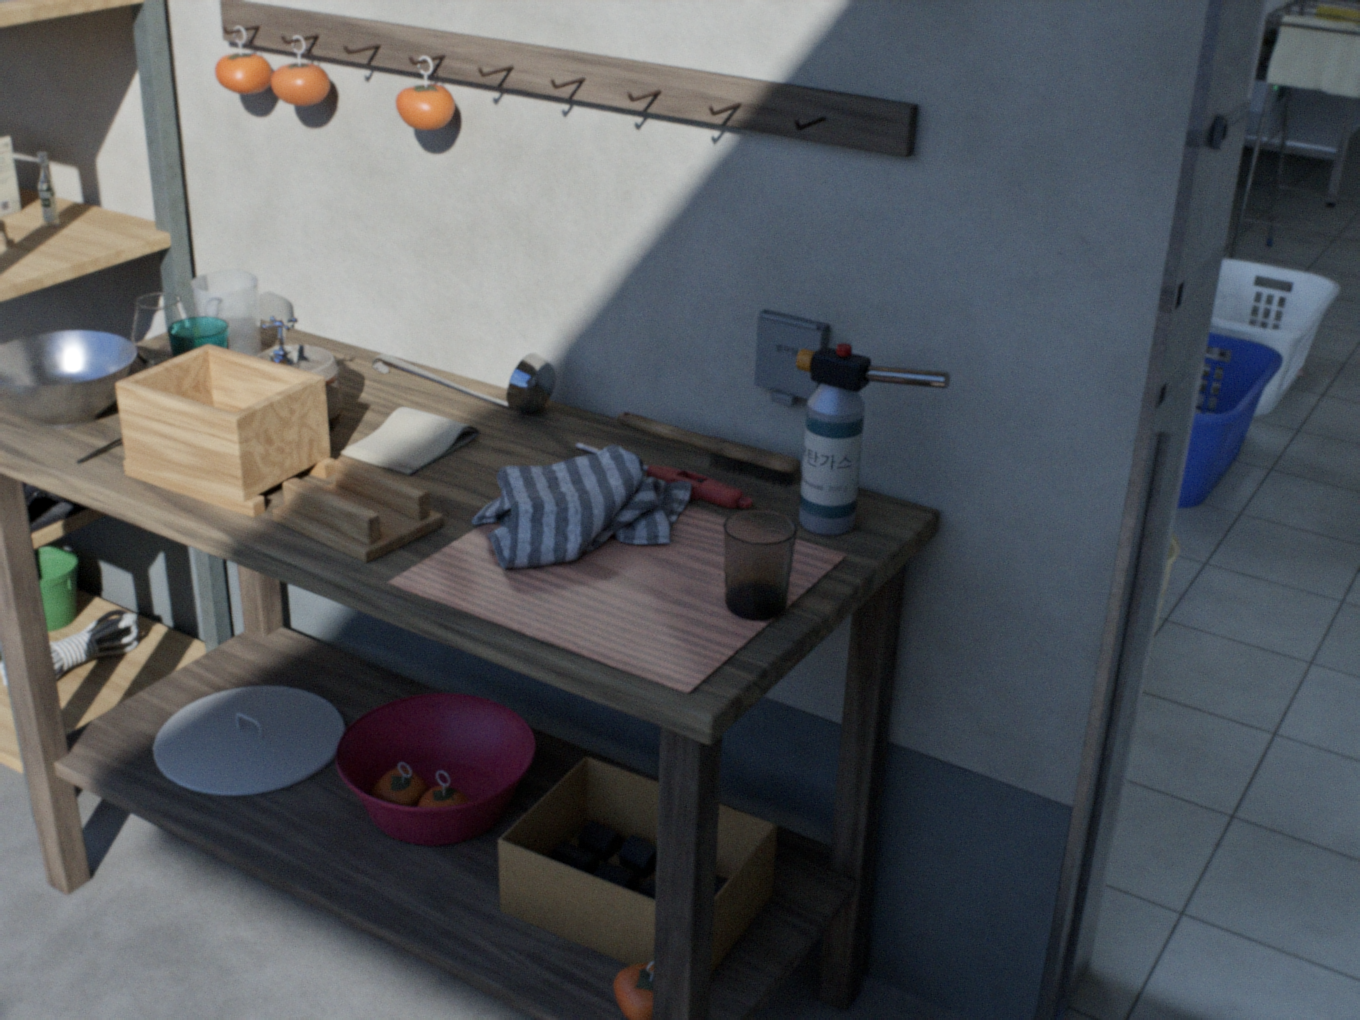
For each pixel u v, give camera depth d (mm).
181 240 2583
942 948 2316
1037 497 1972
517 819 2338
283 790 2382
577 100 2092
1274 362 3996
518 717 2400
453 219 2307
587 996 2023
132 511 1993
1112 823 2292
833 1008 2354
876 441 2066
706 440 2107
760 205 2029
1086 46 1738
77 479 2037
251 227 2535
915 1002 2369
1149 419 1853
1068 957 2260
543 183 2197
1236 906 2576
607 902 2049
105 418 2206
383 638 2726
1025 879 2191
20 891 2528
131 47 2531
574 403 2313
